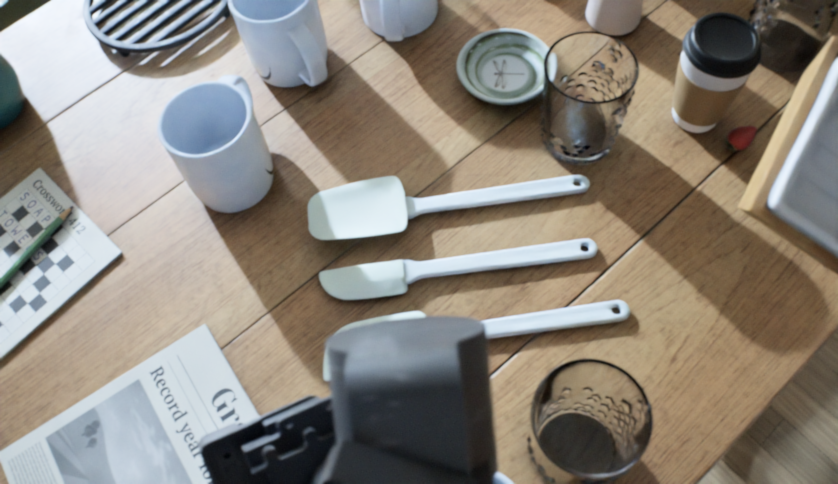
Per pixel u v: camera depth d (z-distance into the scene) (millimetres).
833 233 435
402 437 221
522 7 783
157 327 638
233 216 686
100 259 670
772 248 631
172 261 668
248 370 614
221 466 335
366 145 712
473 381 243
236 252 667
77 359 629
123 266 669
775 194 405
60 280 663
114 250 673
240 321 635
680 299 615
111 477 573
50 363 629
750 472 1253
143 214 694
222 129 696
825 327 594
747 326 600
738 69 598
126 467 576
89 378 620
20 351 637
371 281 629
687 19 760
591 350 600
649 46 746
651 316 610
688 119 673
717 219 648
